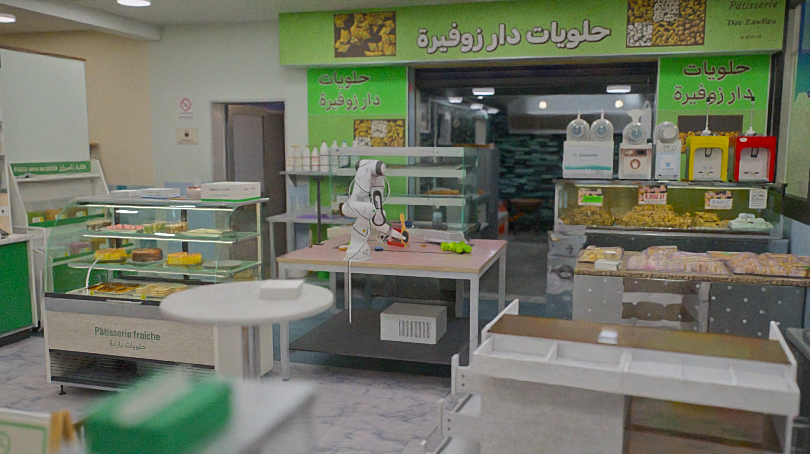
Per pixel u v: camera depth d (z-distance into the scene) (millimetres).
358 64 7185
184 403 895
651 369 2642
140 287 4597
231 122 8343
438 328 4979
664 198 5778
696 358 2708
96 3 6757
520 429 2932
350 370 5045
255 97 7813
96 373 4643
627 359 2681
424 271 4413
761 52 6177
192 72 7997
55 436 2093
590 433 2821
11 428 2145
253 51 7748
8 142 6099
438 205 6364
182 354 4187
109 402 898
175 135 8166
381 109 7413
